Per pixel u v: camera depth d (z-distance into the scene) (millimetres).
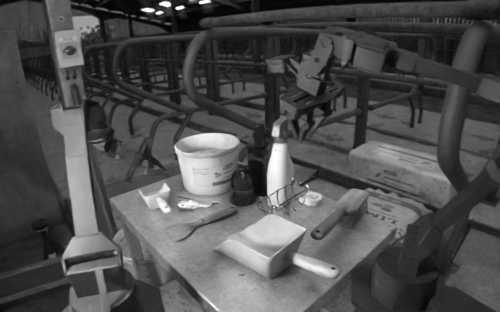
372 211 1490
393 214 1451
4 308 1522
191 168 983
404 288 509
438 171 1864
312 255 718
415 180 1927
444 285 573
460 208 452
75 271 486
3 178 1953
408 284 504
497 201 1980
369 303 557
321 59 485
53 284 1617
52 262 1607
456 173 757
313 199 923
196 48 1466
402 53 417
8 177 1974
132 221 885
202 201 982
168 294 1205
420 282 500
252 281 650
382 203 1551
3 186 1965
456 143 666
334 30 465
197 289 633
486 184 418
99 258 517
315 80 528
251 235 794
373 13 846
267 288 628
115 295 512
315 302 589
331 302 1284
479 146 2929
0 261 1897
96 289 507
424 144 2894
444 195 1806
